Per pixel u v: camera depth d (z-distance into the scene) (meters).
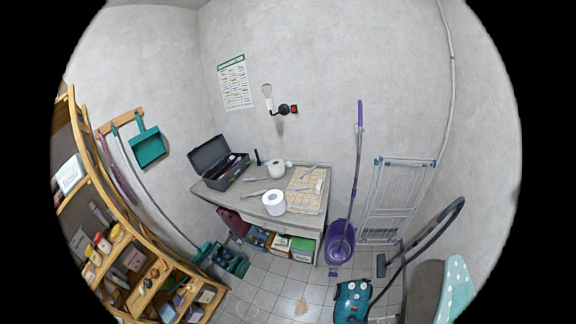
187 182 0.899
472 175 0.217
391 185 0.785
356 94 0.666
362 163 0.863
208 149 1.012
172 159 0.770
